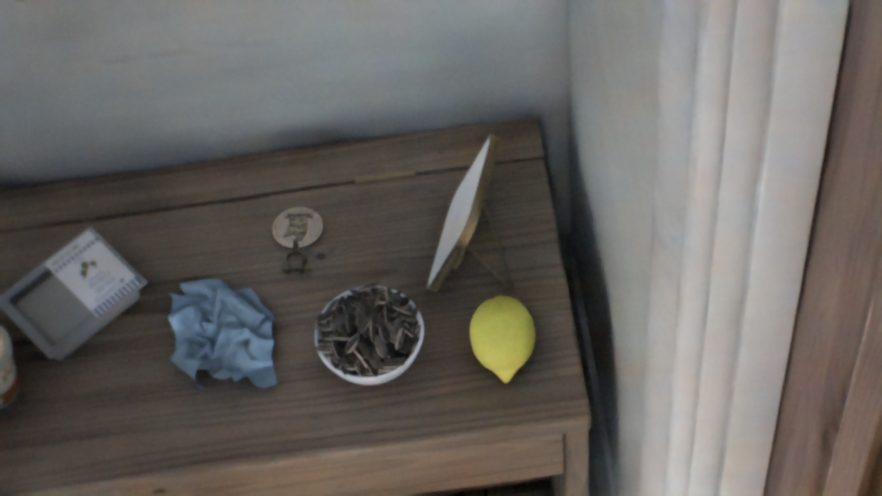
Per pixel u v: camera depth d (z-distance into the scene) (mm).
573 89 1797
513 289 1731
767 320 1092
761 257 1031
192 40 1703
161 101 1772
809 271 1048
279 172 1811
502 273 1747
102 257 1726
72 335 1683
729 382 1176
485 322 1648
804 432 1129
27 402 1680
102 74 1723
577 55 1705
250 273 1750
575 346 1705
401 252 1760
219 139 1838
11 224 1784
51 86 1725
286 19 1700
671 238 1092
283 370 1695
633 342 1555
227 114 1806
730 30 883
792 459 1183
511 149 1821
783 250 1028
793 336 1123
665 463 1299
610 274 1677
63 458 1650
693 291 1086
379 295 1661
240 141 1846
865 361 945
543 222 1776
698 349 1146
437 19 1734
